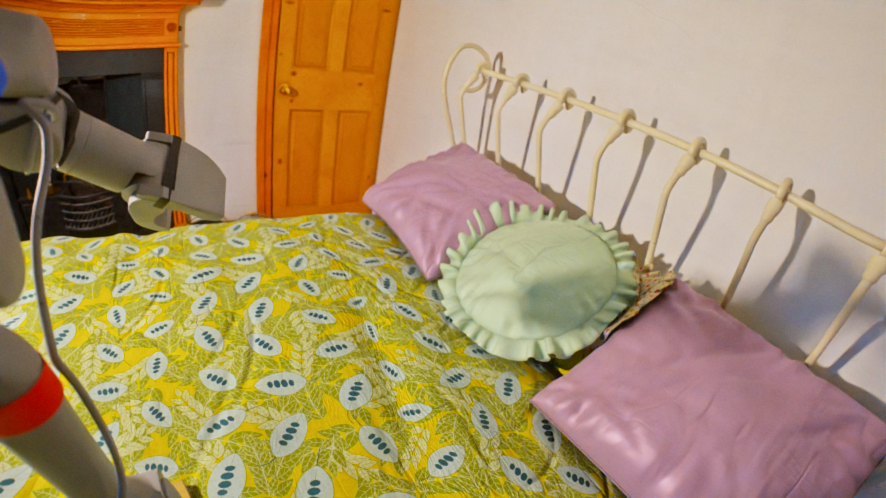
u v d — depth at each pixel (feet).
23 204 5.147
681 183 3.133
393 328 2.817
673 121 3.114
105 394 1.826
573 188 4.165
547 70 4.251
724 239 2.858
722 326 2.214
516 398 2.481
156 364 2.107
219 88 6.166
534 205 3.683
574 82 3.963
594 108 3.332
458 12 5.494
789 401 1.761
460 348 2.820
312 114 7.270
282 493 1.626
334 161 7.962
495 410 2.363
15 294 0.501
